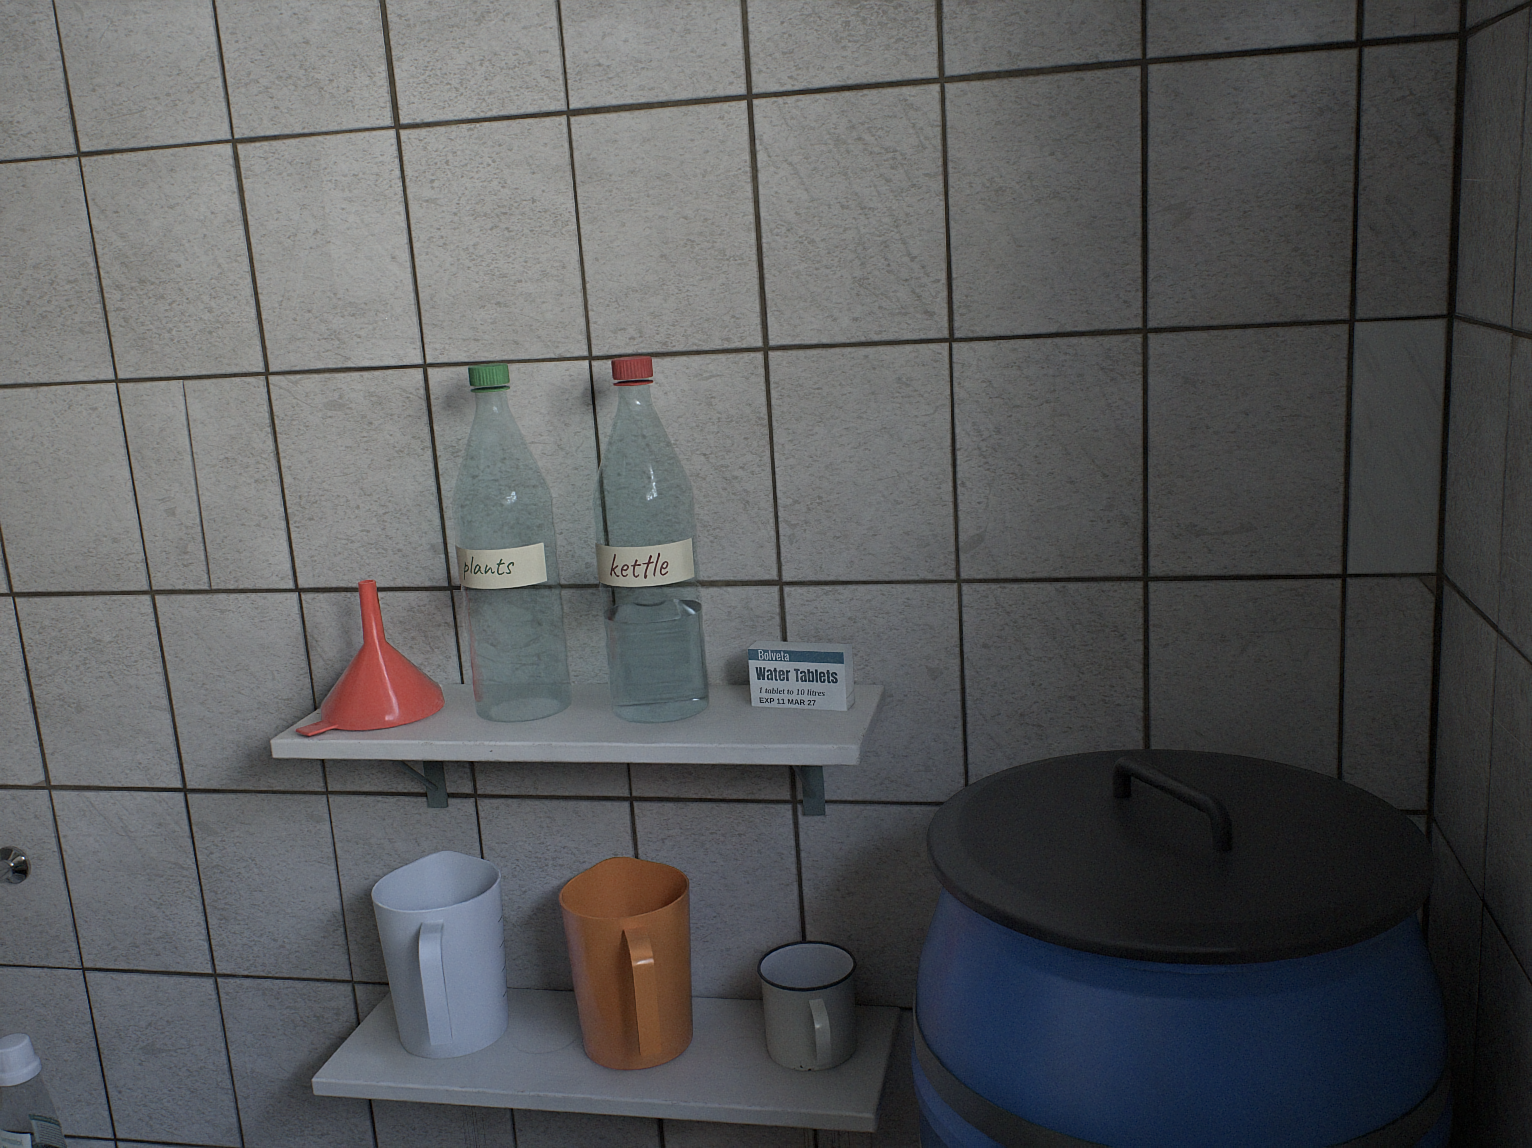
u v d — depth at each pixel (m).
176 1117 1.562
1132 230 1.151
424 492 1.330
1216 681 1.223
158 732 1.450
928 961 1.044
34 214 1.342
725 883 1.362
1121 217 1.151
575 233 1.244
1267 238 1.133
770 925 1.362
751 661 1.232
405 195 1.267
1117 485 1.202
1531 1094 0.944
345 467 1.339
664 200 1.221
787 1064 1.259
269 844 1.454
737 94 1.189
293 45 1.254
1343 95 1.098
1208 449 1.180
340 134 1.266
